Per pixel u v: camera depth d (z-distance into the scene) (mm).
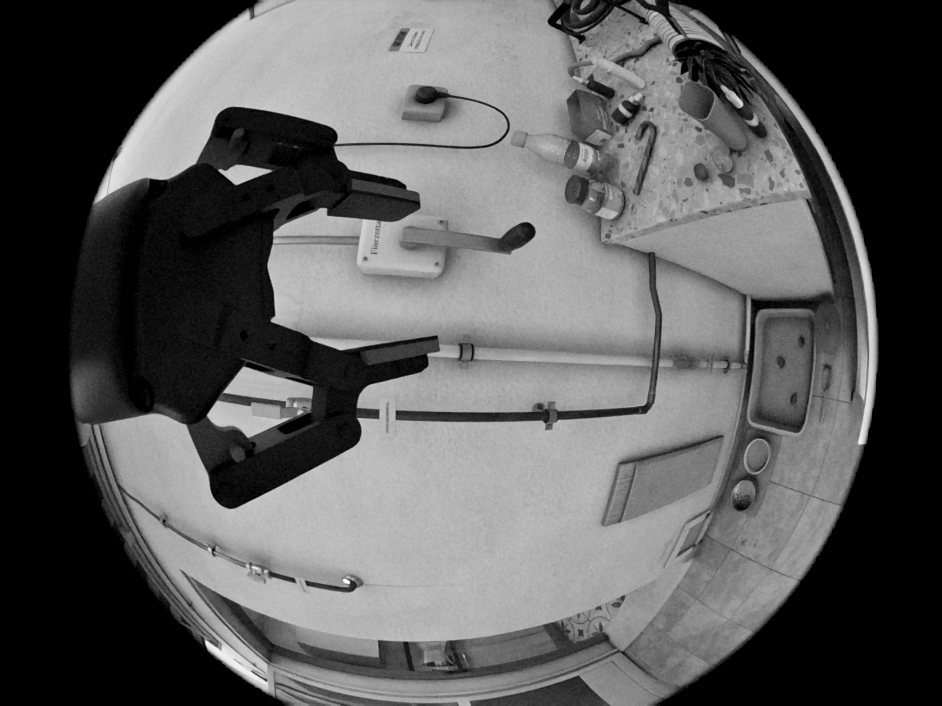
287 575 480
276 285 465
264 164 89
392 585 543
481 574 591
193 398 57
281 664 484
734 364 719
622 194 490
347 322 501
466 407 557
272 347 77
